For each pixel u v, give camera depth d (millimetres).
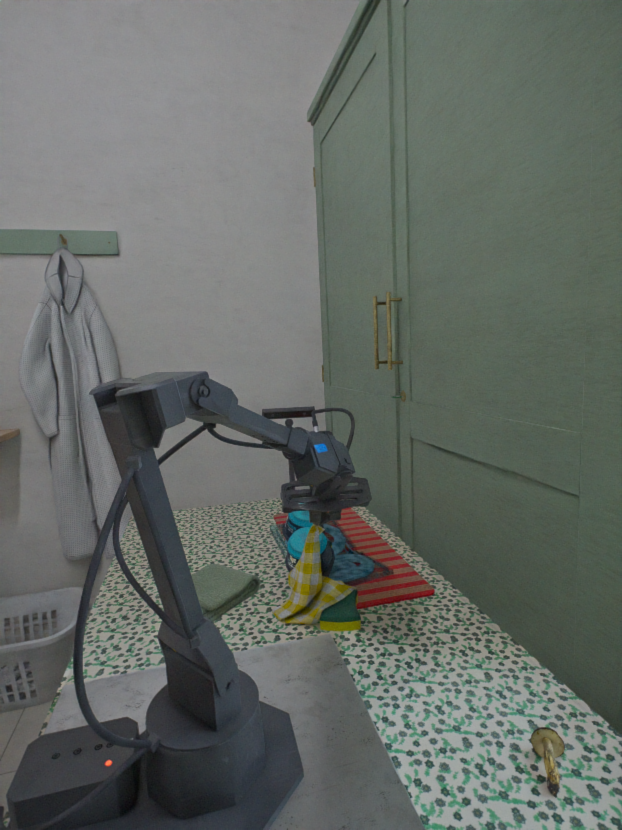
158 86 1822
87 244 1809
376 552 1095
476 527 1014
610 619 685
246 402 2064
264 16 1890
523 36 767
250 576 939
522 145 789
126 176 1831
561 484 757
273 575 1013
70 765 479
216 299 1976
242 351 2032
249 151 1938
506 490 904
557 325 747
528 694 636
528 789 501
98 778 462
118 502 390
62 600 1912
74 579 1966
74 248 1799
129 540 1250
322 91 1688
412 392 1256
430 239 1103
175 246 1909
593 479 694
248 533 1260
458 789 504
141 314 1907
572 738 562
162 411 405
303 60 1949
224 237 1954
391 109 1216
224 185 1929
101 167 1805
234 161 1928
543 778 512
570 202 703
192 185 1897
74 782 459
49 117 1741
